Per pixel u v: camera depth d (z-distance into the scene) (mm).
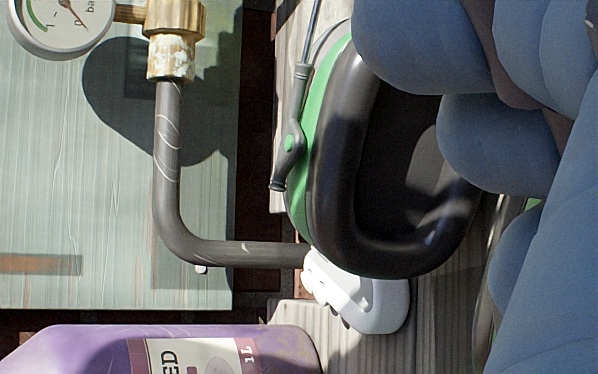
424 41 75
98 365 505
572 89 57
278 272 690
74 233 596
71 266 595
